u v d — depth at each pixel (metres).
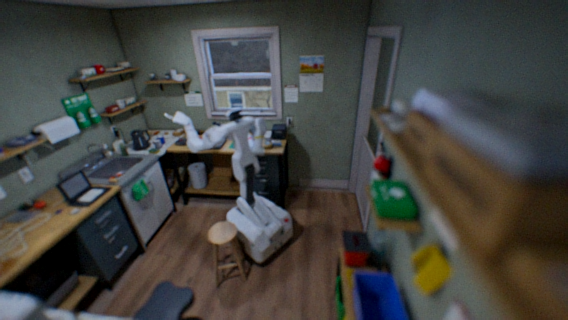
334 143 3.183
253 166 2.298
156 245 2.676
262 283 2.223
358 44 2.594
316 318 1.936
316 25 2.562
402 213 1.207
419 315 1.191
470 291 0.820
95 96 2.618
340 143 3.171
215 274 2.145
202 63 2.909
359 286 1.451
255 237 2.239
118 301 2.126
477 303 0.785
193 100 3.161
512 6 0.676
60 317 1.169
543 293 0.363
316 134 3.157
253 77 2.955
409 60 1.401
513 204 0.398
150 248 2.642
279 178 2.875
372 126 3.003
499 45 0.720
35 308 0.904
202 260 2.475
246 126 2.154
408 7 1.438
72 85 2.366
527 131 0.461
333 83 2.821
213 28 2.714
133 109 3.175
